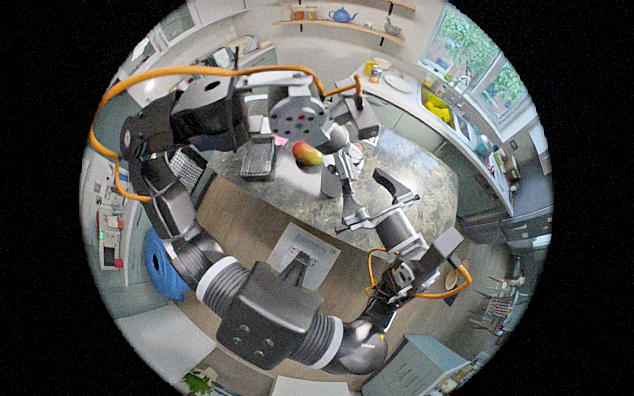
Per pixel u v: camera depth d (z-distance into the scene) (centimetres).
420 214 60.7
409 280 14.2
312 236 87.3
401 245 17.1
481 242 107.3
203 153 108.5
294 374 85.3
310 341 12.3
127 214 43.9
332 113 15.1
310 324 12.9
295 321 12.2
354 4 32.2
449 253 9.1
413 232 17.7
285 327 10.8
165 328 51.7
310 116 11.4
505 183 52.6
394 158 68.0
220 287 13.8
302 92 9.5
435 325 98.2
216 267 15.3
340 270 125.0
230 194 142.3
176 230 12.7
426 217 60.3
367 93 73.4
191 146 90.9
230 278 15.5
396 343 97.2
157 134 7.4
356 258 127.7
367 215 21.8
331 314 113.1
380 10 30.4
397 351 88.3
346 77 113.0
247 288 13.7
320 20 51.2
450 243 9.8
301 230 88.1
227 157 67.8
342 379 81.4
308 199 62.3
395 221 18.9
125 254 35.8
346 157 21.5
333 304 116.1
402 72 75.0
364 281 121.8
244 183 64.1
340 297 118.0
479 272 111.7
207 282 13.3
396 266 18.3
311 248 84.5
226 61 69.7
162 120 6.8
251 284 15.1
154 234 58.1
